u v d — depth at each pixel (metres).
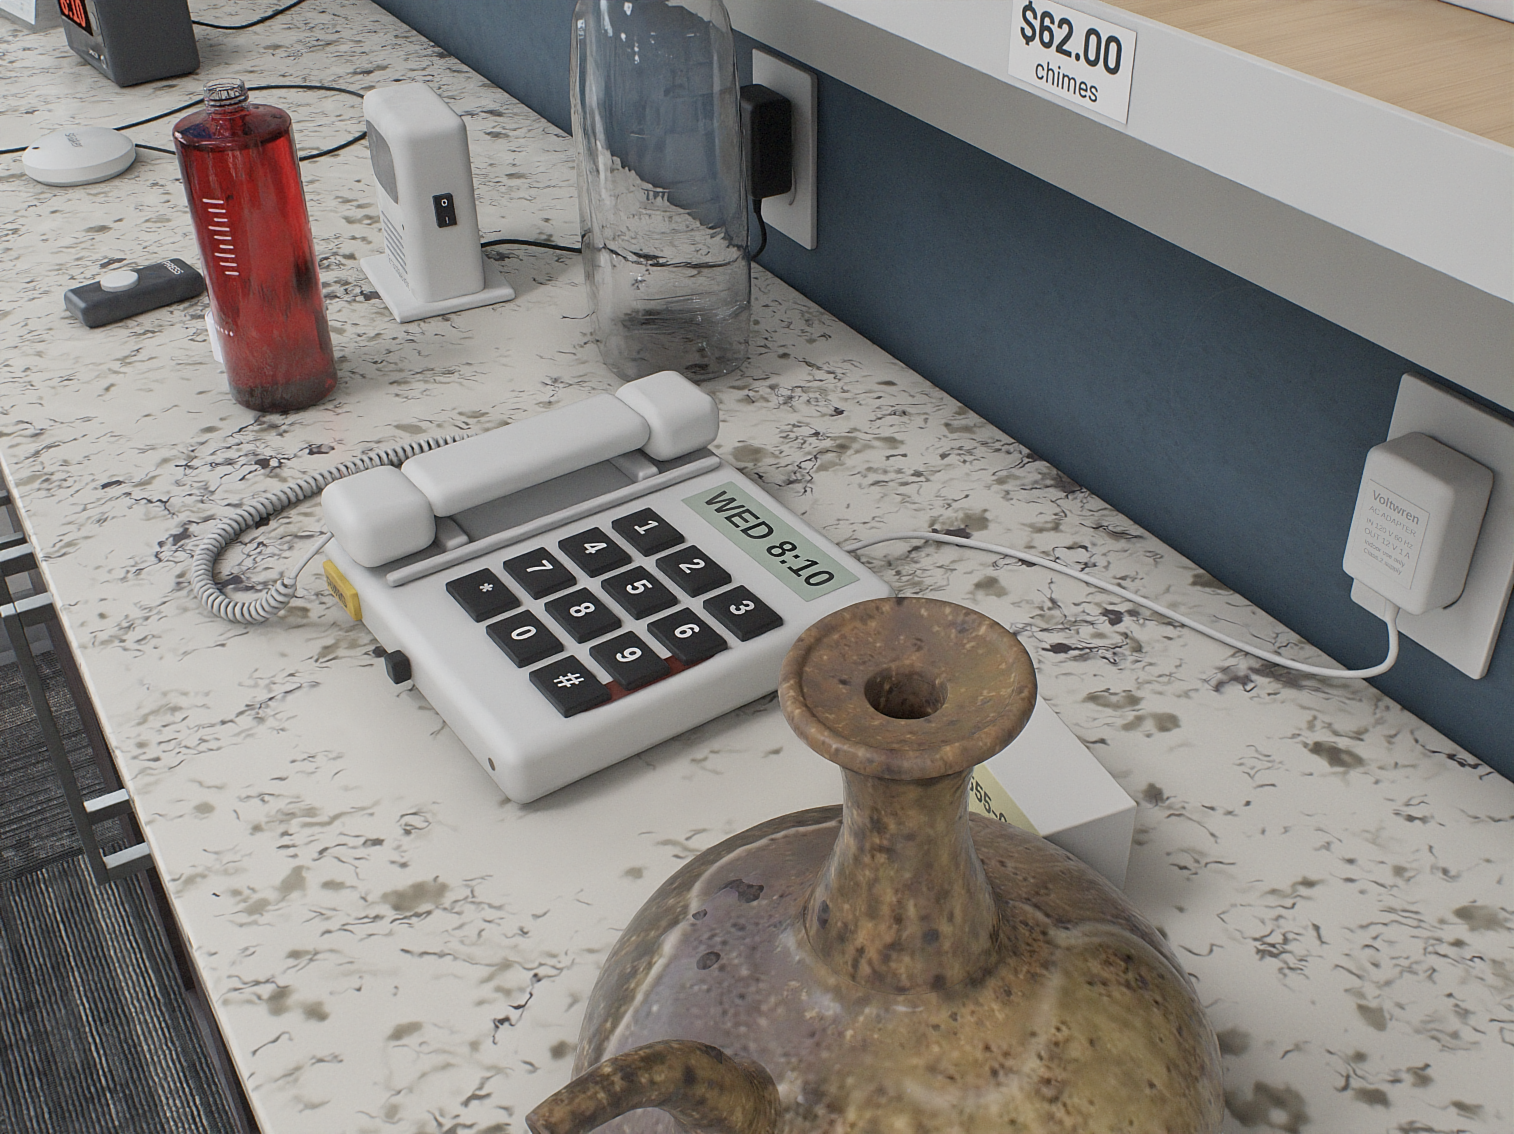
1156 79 0.407
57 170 1.228
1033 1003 0.450
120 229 1.168
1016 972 0.456
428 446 0.887
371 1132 0.531
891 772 0.387
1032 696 0.402
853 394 0.945
